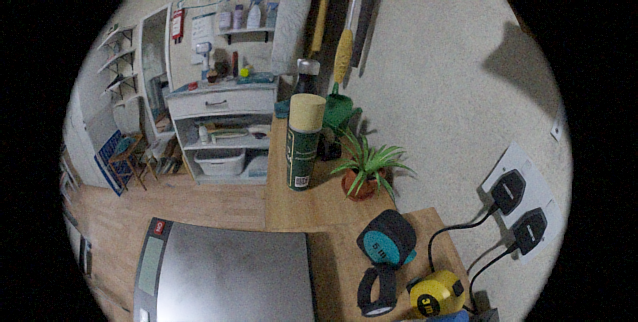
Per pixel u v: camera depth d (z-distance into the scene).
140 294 0.054
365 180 0.312
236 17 0.639
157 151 0.969
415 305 0.116
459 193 0.213
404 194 0.370
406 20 0.258
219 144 1.033
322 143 0.440
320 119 0.260
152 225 0.120
